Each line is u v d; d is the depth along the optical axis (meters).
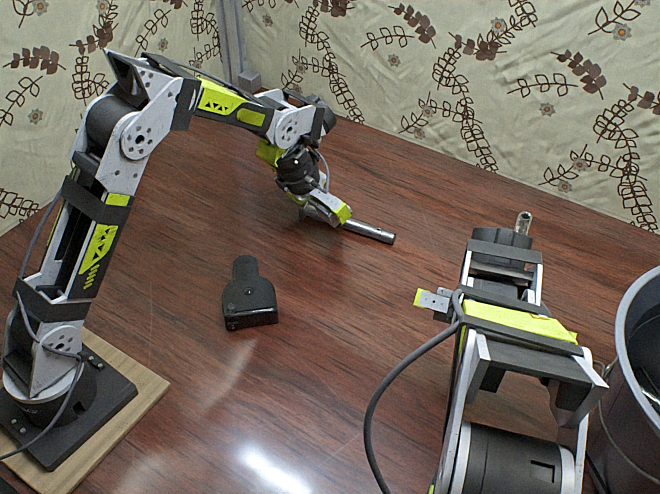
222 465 0.742
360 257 0.998
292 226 1.048
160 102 0.631
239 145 1.213
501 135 1.106
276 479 0.731
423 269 0.982
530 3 0.933
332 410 0.799
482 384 0.306
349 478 0.734
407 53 1.110
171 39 1.179
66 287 0.715
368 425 0.369
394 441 0.769
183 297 0.931
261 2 1.225
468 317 0.350
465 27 1.016
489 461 0.299
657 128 0.941
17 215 1.032
